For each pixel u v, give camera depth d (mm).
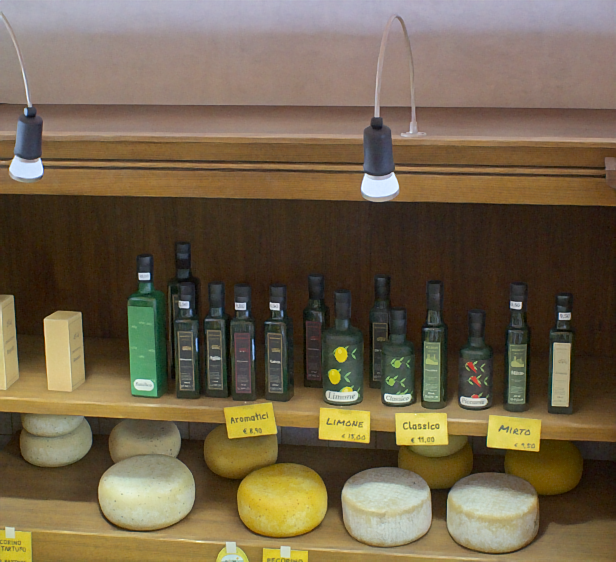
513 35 2768
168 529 2750
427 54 2808
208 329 2621
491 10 2764
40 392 2696
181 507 2748
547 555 2609
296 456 2995
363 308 2942
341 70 2848
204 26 2878
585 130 2440
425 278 2902
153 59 2915
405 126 2519
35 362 2891
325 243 2924
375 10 2807
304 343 2686
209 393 2652
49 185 2508
